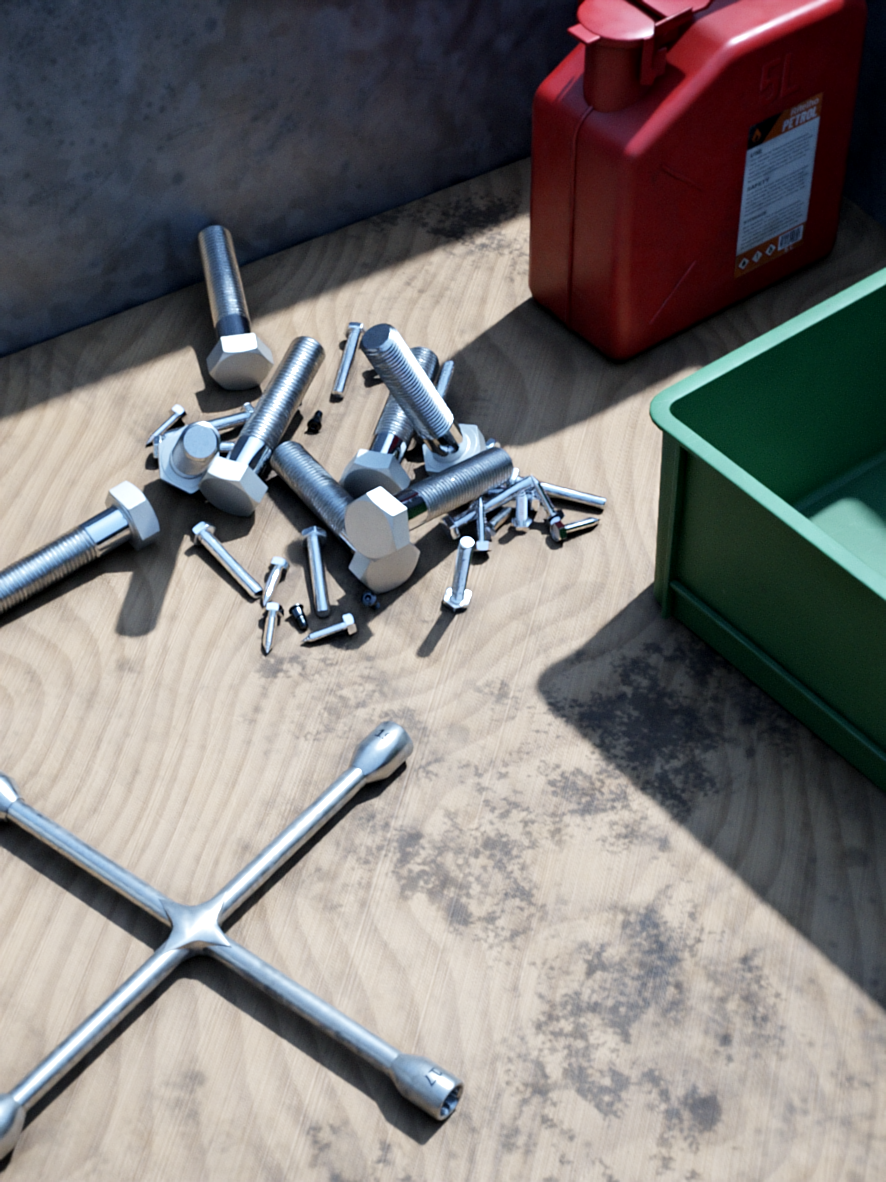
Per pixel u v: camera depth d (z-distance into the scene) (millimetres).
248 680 1521
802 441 1581
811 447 1593
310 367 1665
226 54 1697
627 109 1614
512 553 1601
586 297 1717
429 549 1605
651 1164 1268
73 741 1486
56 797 1454
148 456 1675
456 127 1867
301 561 1598
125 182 1719
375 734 1451
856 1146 1274
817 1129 1282
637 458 1667
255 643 1544
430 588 1578
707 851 1418
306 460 1627
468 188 1898
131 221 1745
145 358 1752
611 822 1435
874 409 1618
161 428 1684
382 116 1817
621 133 1608
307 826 1409
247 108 1738
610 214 1642
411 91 1817
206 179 1759
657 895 1395
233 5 1673
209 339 1767
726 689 1511
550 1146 1277
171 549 1608
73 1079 1310
